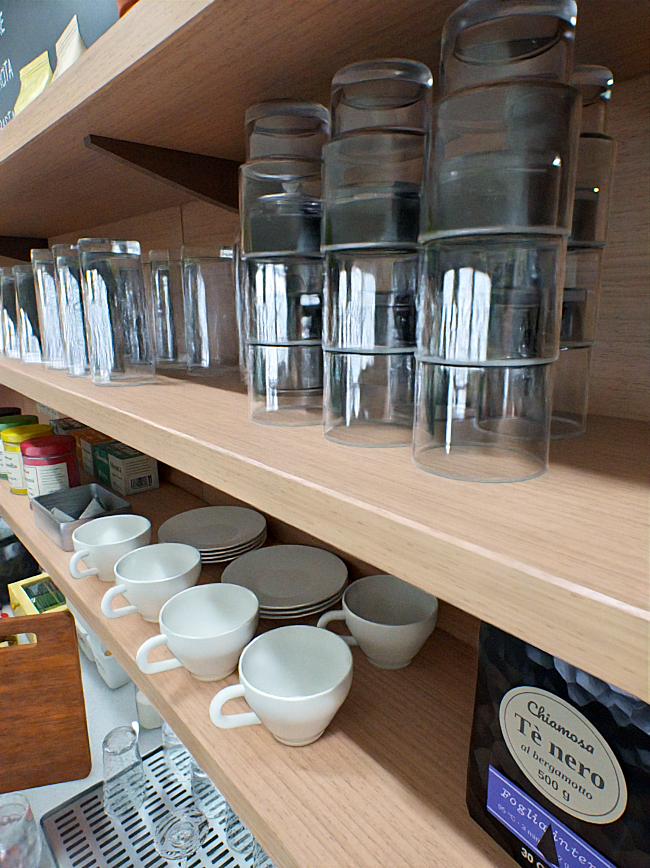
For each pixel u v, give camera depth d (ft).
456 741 1.480
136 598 1.925
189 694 1.661
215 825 2.959
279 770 1.397
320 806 1.302
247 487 1.086
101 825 2.979
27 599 4.710
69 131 1.576
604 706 0.969
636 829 0.955
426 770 1.393
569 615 0.609
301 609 1.948
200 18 0.943
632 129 1.266
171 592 1.936
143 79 1.199
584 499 0.846
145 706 3.617
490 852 1.199
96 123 1.502
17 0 3.983
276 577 2.215
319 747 1.464
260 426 1.334
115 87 1.245
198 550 2.330
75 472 3.130
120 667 4.020
